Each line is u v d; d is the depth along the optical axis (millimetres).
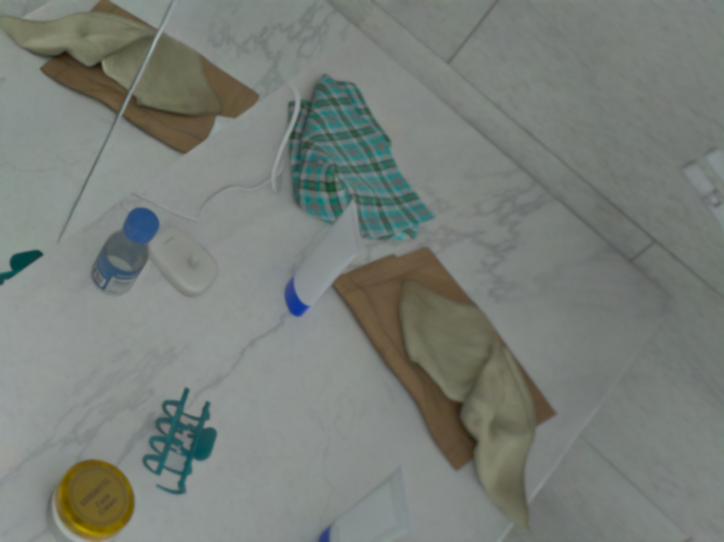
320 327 1125
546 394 1154
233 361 1075
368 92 1340
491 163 1327
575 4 1202
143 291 1093
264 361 1084
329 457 1043
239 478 1007
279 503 1003
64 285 1072
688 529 1422
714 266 1234
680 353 1313
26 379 1006
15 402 990
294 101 1276
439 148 1318
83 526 890
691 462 1373
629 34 1177
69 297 1066
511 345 1178
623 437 1424
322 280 1070
